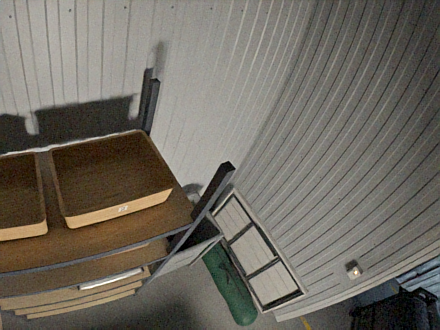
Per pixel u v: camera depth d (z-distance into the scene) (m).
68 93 0.968
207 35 0.987
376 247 0.678
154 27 0.888
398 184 0.620
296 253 1.294
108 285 1.200
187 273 1.878
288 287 1.282
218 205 2.297
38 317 1.467
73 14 0.779
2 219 0.749
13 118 0.955
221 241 2.090
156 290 1.768
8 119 0.954
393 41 0.616
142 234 0.732
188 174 1.696
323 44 1.053
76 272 0.929
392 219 0.618
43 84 0.909
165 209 0.808
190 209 0.803
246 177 1.872
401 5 0.527
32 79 0.876
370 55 0.766
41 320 1.531
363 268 0.727
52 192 0.862
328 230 1.051
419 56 0.492
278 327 1.271
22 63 0.829
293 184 1.384
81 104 1.013
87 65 0.911
